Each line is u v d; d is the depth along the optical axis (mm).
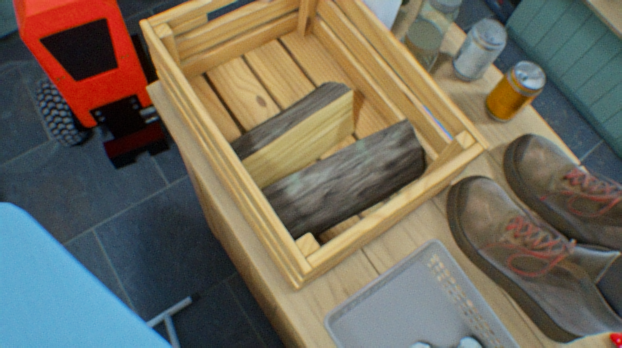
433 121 642
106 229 1489
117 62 1167
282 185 590
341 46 751
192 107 555
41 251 589
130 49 1153
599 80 1755
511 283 639
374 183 641
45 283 573
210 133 536
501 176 747
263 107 732
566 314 576
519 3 2079
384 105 725
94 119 1369
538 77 700
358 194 636
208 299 1439
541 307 621
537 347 635
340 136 714
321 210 613
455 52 848
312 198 600
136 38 1507
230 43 726
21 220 602
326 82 711
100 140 1619
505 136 782
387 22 790
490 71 839
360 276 649
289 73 766
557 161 693
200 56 709
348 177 618
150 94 732
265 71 762
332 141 707
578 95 1881
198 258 1489
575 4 1680
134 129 1503
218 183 682
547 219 714
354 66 742
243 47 753
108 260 1450
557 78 1967
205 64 728
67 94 1177
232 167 524
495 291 663
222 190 678
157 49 569
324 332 611
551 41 1865
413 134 655
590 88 1811
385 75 677
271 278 633
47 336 546
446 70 826
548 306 604
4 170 1525
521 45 2050
